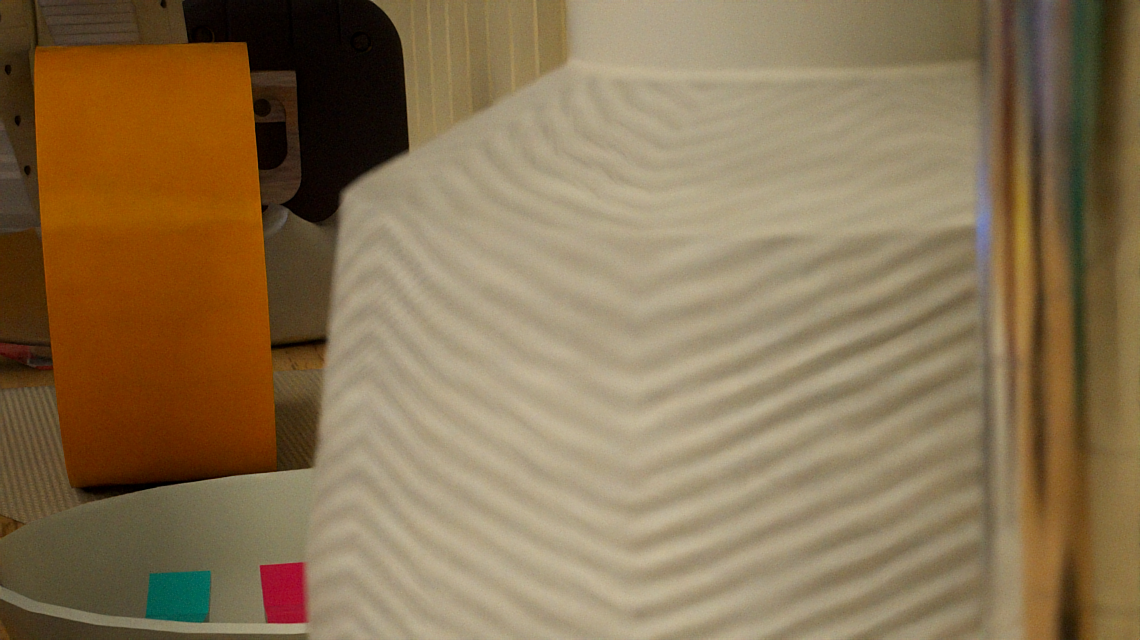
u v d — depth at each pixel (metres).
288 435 0.657
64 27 0.631
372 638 0.170
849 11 0.168
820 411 0.158
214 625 0.411
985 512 0.137
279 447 0.644
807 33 0.168
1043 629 0.136
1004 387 0.134
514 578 0.162
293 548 0.507
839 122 0.165
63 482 0.611
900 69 0.170
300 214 0.887
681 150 0.163
